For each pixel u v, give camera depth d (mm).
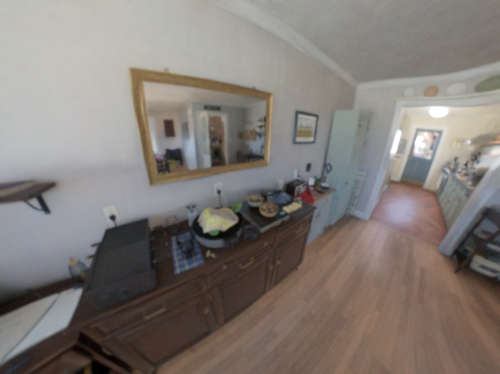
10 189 409
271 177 1521
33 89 439
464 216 1379
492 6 673
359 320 1027
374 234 2115
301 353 851
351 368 732
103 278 448
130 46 588
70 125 541
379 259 1645
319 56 1385
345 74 1790
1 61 395
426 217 2479
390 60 1282
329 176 2147
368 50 1191
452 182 2449
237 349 886
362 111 1667
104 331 435
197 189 1051
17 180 471
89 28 478
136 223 786
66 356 415
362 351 812
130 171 760
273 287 1243
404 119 4206
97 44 511
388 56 1218
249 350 880
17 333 435
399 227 2244
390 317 1001
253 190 1414
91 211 683
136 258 559
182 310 650
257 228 906
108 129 644
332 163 2069
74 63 486
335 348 858
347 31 982
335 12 808
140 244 637
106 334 440
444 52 976
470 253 1306
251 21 893
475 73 1155
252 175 1347
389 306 1093
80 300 433
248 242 839
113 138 668
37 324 455
